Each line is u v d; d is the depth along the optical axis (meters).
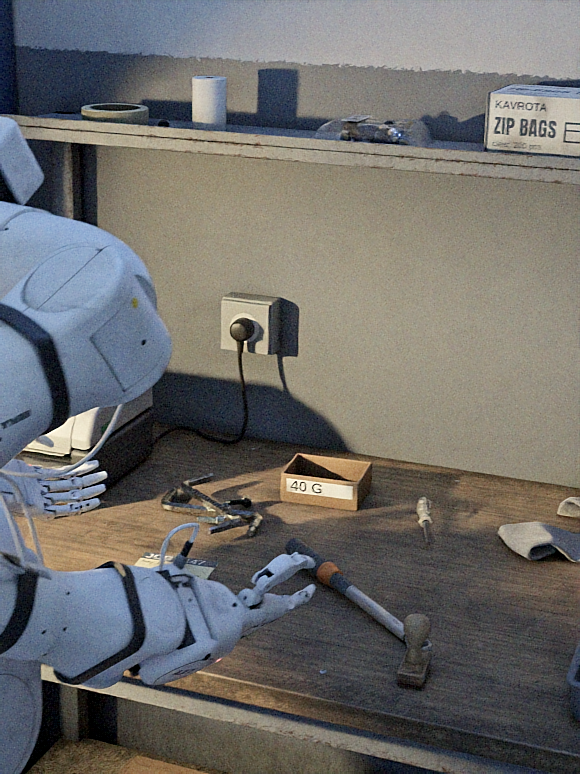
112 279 1.056
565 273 2.080
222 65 2.180
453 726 1.510
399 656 1.650
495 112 1.887
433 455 2.245
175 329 2.348
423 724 1.519
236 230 2.254
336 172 2.164
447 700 1.559
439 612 1.757
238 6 2.142
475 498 2.108
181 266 2.309
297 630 1.705
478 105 2.054
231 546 1.929
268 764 2.543
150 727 2.617
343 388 2.267
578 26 1.971
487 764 1.557
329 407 2.287
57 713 2.689
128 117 2.118
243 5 2.139
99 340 1.061
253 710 1.651
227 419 2.363
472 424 2.205
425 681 1.597
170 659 1.271
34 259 1.121
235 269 2.275
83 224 1.144
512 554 1.924
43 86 2.304
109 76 2.255
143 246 2.324
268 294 2.267
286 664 1.627
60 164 2.284
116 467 2.113
